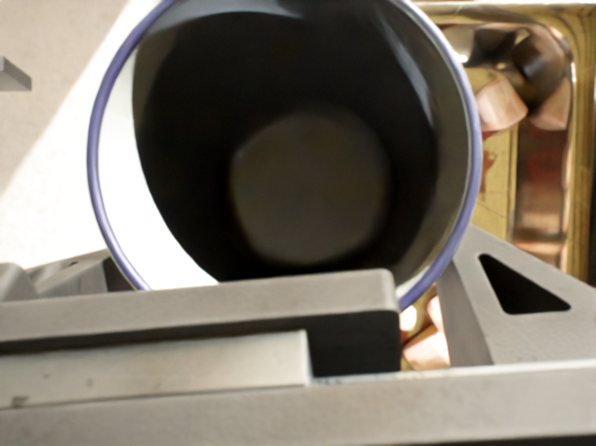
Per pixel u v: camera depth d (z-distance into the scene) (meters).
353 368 0.068
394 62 0.119
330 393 0.052
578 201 0.331
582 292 0.092
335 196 0.174
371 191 0.173
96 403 0.055
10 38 0.419
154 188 0.128
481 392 0.051
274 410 0.051
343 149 0.175
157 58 0.113
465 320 0.098
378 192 0.173
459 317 0.103
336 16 0.116
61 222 0.422
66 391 0.059
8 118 0.422
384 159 0.170
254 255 0.173
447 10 0.332
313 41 0.130
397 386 0.052
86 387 0.060
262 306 0.063
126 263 0.102
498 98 0.366
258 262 0.171
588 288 0.093
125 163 0.115
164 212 0.130
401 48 0.112
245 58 0.136
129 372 0.061
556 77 0.346
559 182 0.341
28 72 0.419
